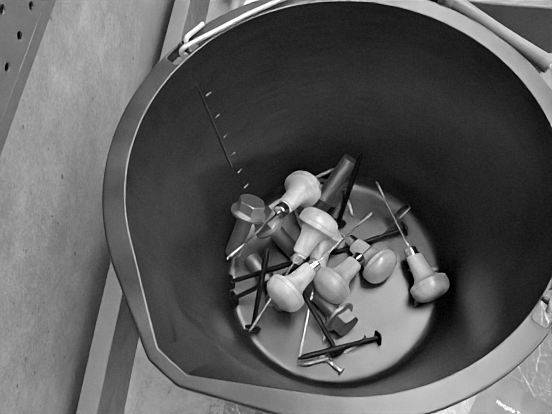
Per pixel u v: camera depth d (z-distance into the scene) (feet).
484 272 1.743
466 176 1.837
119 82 2.009
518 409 1.967
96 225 1.917
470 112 1.686
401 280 2.111
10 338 1.431
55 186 1.612
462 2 1.566
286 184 2.109
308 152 2.126
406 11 1.576
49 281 1.618
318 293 2.033
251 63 1.688
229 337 1.775
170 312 1.343
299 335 2.039
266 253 1.997
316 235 1.959
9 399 1.442
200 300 1.707
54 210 1.617
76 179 1.740
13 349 1.449
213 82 1.646
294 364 1.999
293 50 1.711
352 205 2.235
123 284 1.277
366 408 1.160
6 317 1.407
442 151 1.885
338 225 2.169
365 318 2.058
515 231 1.581
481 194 1.784
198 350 1.316
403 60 1.711
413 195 2.155
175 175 1.658
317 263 1.967
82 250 1.823
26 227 1.473
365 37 1.683
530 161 1.513
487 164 1.714
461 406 1.978
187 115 1.627
